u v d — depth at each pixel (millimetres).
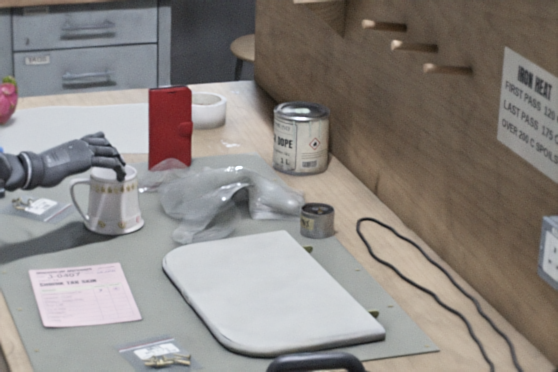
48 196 2839
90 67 4646
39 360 2251
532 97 2275
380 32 2803
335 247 2662
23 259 2577
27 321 2366
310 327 2339
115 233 2678
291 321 2350
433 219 2657
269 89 3439
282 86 3352
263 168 3006
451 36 2520
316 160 2982
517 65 2311
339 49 3006
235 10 5456
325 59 3085
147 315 2397
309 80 3185
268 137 3184
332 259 2614
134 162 3027
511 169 2362
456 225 2570
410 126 2713
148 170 2977
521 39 2292
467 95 2484
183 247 2600
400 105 2747
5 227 2700
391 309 2442
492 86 2397
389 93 2789
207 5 5415
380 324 2392
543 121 2250
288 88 3315
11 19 4534
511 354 2312
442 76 2568
